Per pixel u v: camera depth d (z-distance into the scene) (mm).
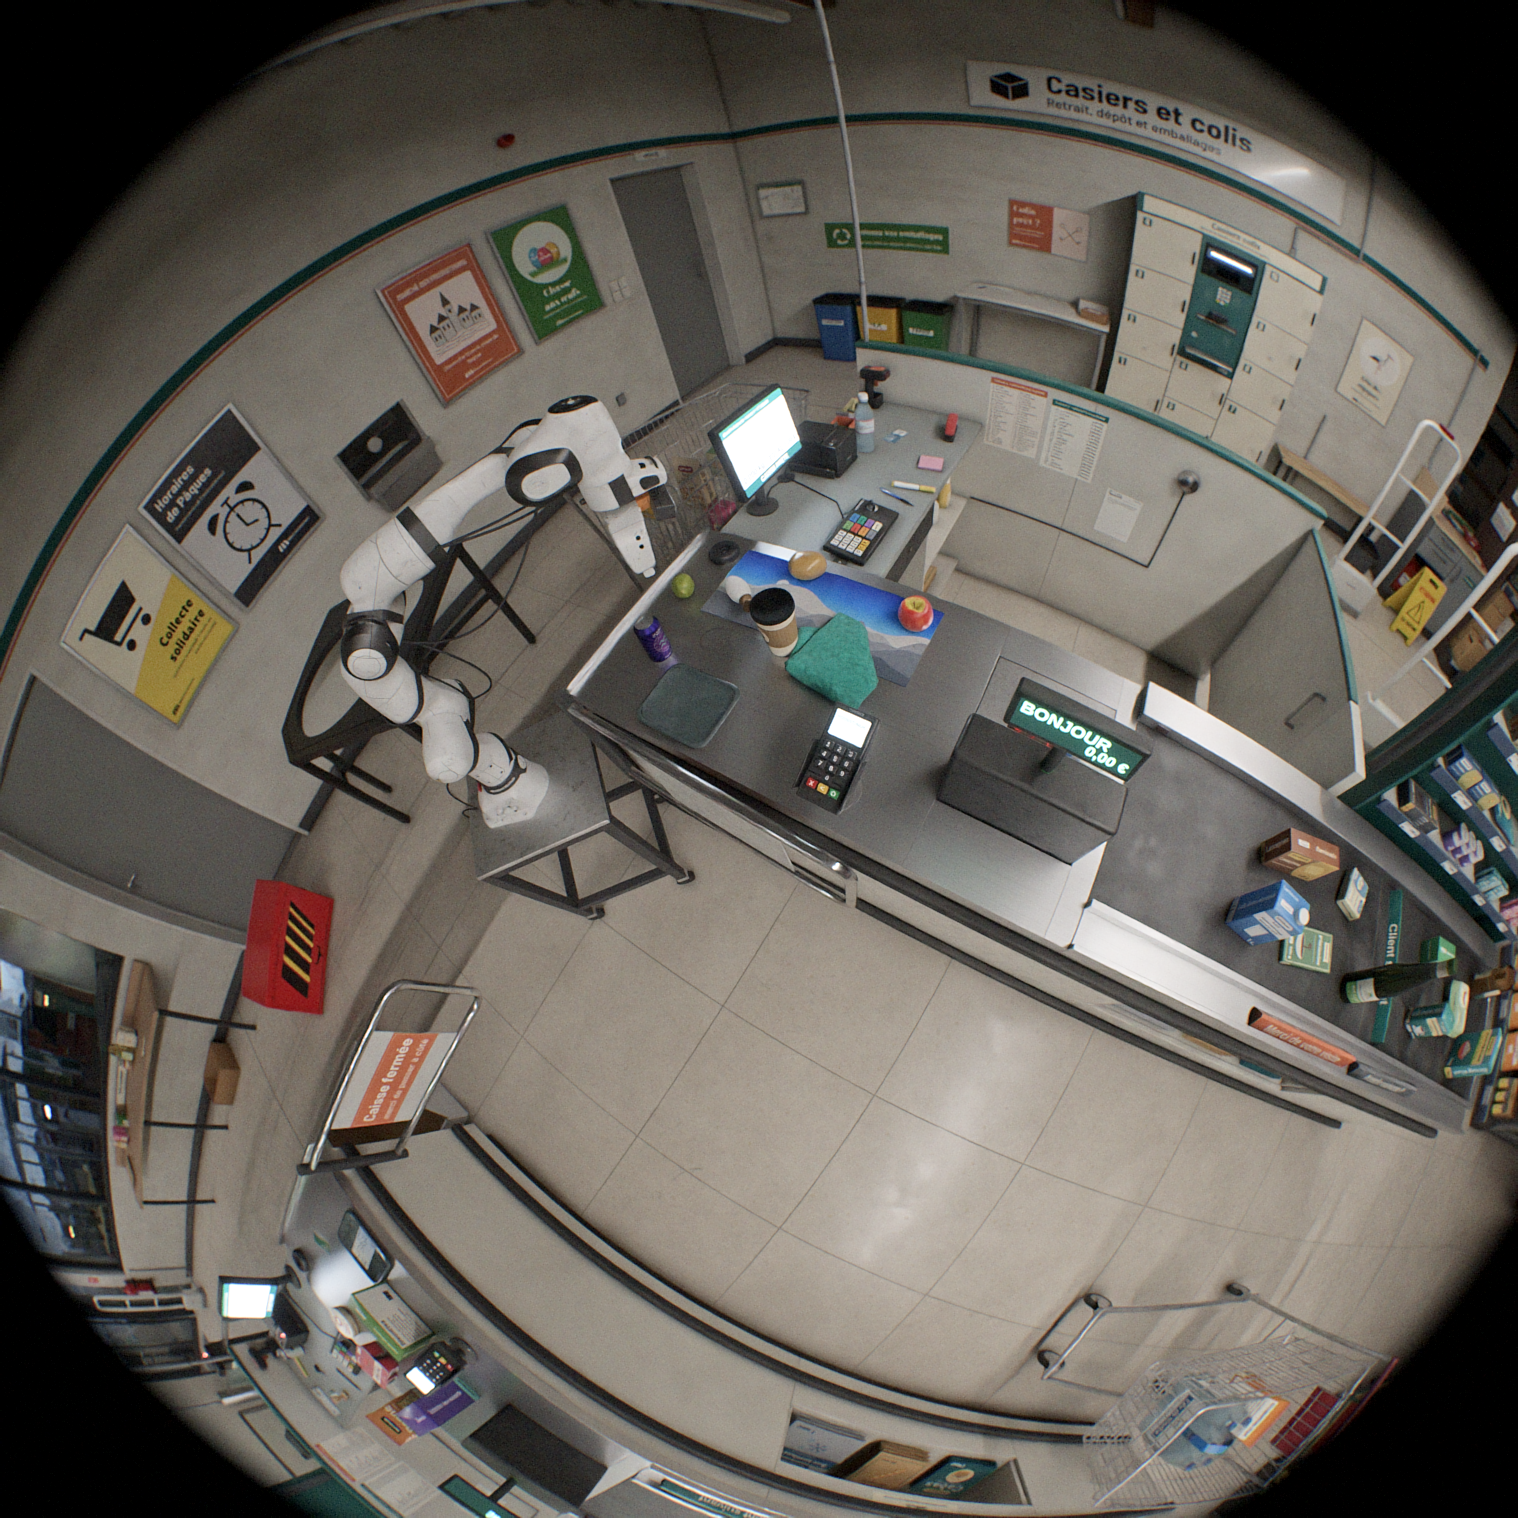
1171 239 1076
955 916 904
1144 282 1465
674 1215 1298
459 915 1904
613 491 641
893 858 875
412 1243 701
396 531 541
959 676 1004
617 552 1840
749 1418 575
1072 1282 925
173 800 1447
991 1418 605
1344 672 693
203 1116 1493
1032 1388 697
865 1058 1460
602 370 2658
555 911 1845
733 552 1239
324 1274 549
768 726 1028
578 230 1759
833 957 1619
